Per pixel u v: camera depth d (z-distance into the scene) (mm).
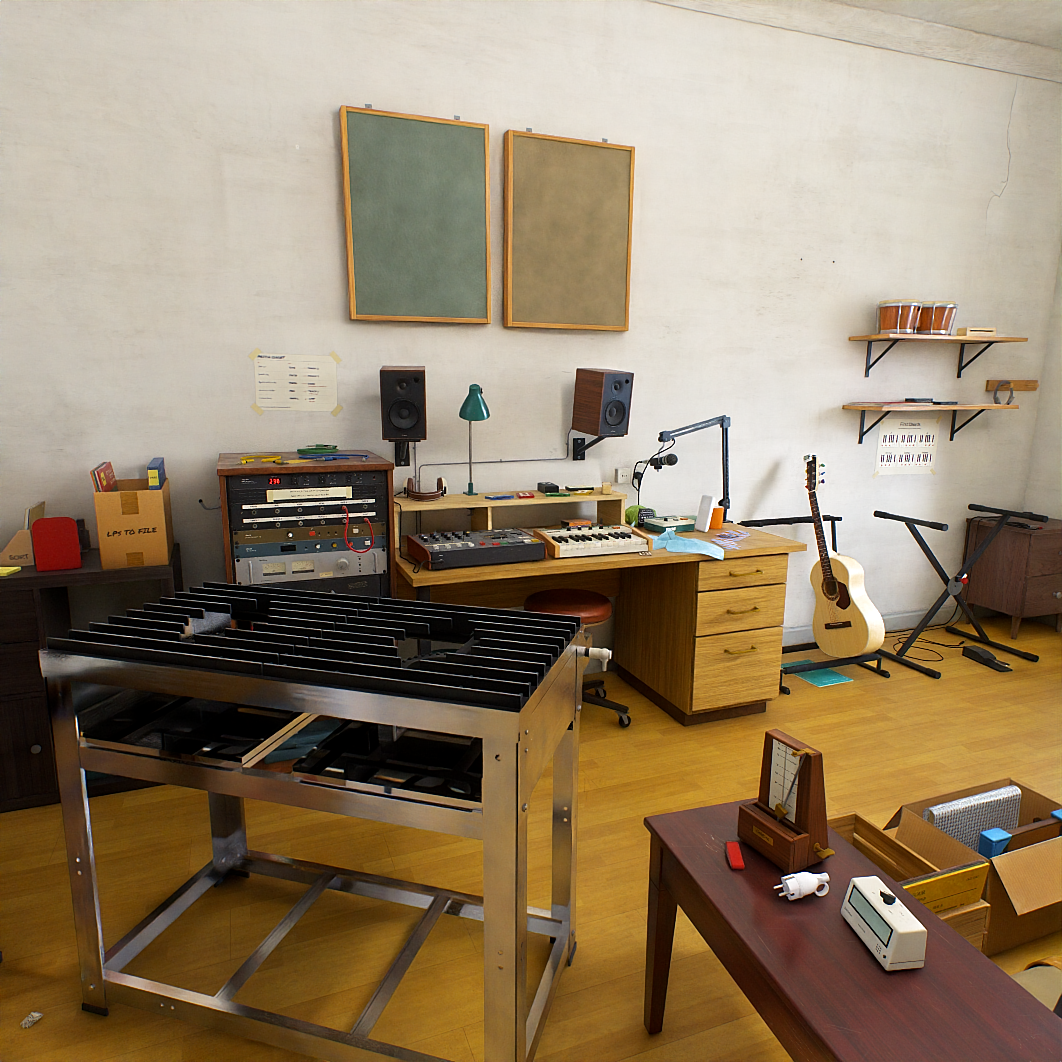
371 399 3032
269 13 2667
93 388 2680
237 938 1905
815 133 3542
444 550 2564
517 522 3359
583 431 3200
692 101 3293
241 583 2444
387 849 2262
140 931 1805
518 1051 1399
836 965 1175
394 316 2940
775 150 3483
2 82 2441
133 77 2560
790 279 3641
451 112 2943
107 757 1541
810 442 3864
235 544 2415
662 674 3186
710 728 3063
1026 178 4053
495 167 3041
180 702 1761
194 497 2863
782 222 3566
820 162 3581
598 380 3087
